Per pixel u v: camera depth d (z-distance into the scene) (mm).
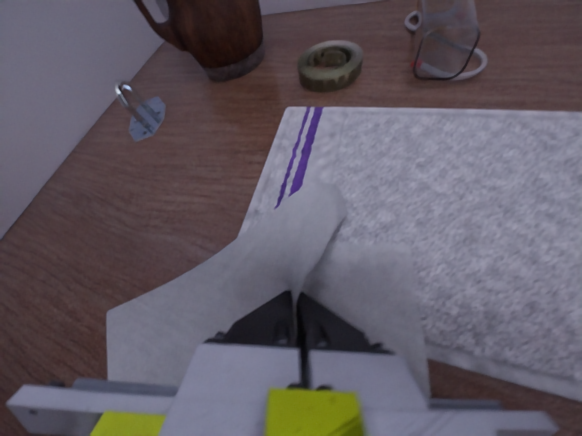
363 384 79
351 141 236
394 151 220
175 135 310
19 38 274
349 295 168
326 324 113
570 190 170
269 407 60
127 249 238
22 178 299
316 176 225
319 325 113
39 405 69
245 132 283
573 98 210
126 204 269
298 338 128
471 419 71
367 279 169
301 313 123
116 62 387
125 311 205
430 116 230
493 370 134
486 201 180
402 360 90
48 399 71
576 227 158
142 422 68
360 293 167
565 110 206
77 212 281
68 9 314
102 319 207
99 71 365
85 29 337
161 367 174
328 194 189
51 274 244
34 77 294
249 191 239
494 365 135
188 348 177
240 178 250
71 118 340
